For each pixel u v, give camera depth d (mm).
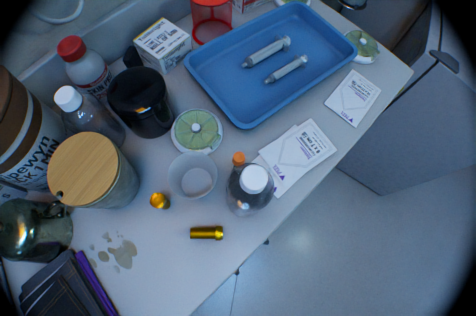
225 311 1095
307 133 399
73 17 293
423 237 1230
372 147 1006
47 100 390
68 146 277
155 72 335
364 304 1116
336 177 1328
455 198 1309
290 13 484
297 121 415
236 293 1124
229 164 385
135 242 342
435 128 719
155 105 320
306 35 477
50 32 324
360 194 1301
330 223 1245
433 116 689
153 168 379
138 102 315
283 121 414
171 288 324
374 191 1309
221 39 426
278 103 420
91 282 313
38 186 317
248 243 347
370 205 1282
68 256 318
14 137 231
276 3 506
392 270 1171
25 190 354
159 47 403
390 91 445
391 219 1260
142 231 347
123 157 297
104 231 345
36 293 297
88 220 349
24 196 353
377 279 1156
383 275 1163
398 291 1136
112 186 270
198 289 325
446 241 1223
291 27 483
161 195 320
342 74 453
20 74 328
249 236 350
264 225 356
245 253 343
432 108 670
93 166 270
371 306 1112
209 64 443
